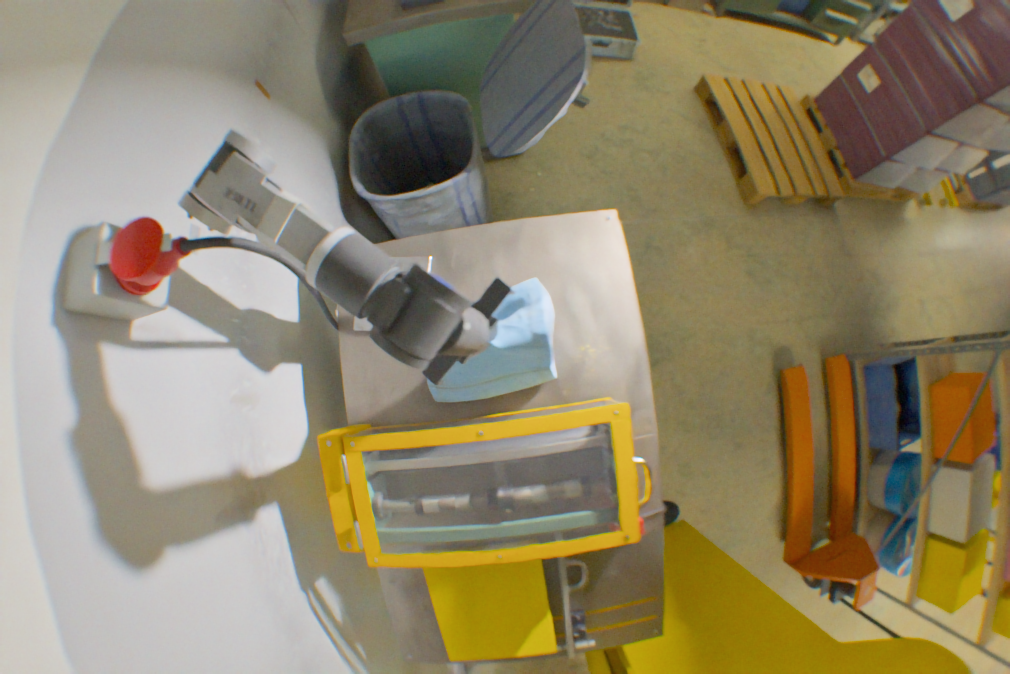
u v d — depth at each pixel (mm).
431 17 734
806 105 1509
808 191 1376
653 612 557
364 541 484
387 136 1123
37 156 153
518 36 722
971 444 653
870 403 1239
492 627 553
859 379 1295
